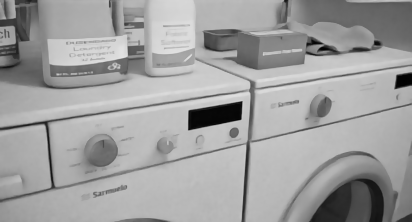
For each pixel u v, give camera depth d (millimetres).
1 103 713
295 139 1050
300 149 1071
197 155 895
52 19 764
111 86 835
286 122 1006
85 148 736
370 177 1209
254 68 1026
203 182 924
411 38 2533
